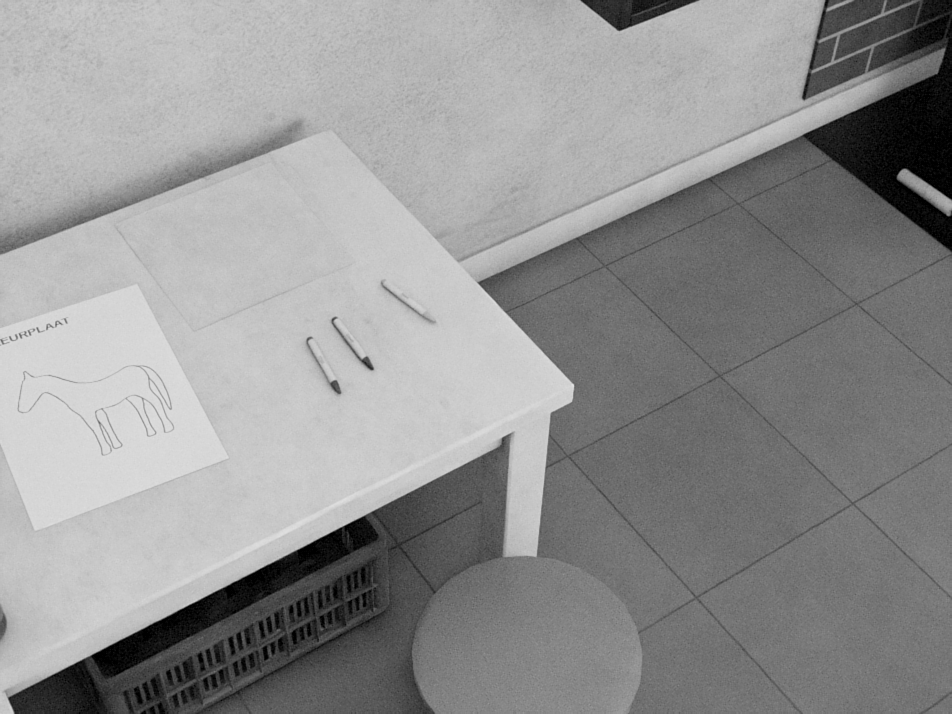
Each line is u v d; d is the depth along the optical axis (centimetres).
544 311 236.1
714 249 247.5
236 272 171.5
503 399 159.1
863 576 202.2
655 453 216.3
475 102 212.5
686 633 195.0
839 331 234.8
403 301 168.7
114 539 144.9
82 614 138.8
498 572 167.0
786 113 262.7
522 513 176.4
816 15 248.4
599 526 206.8
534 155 228.4
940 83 260.6
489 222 232.8
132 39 170.9
